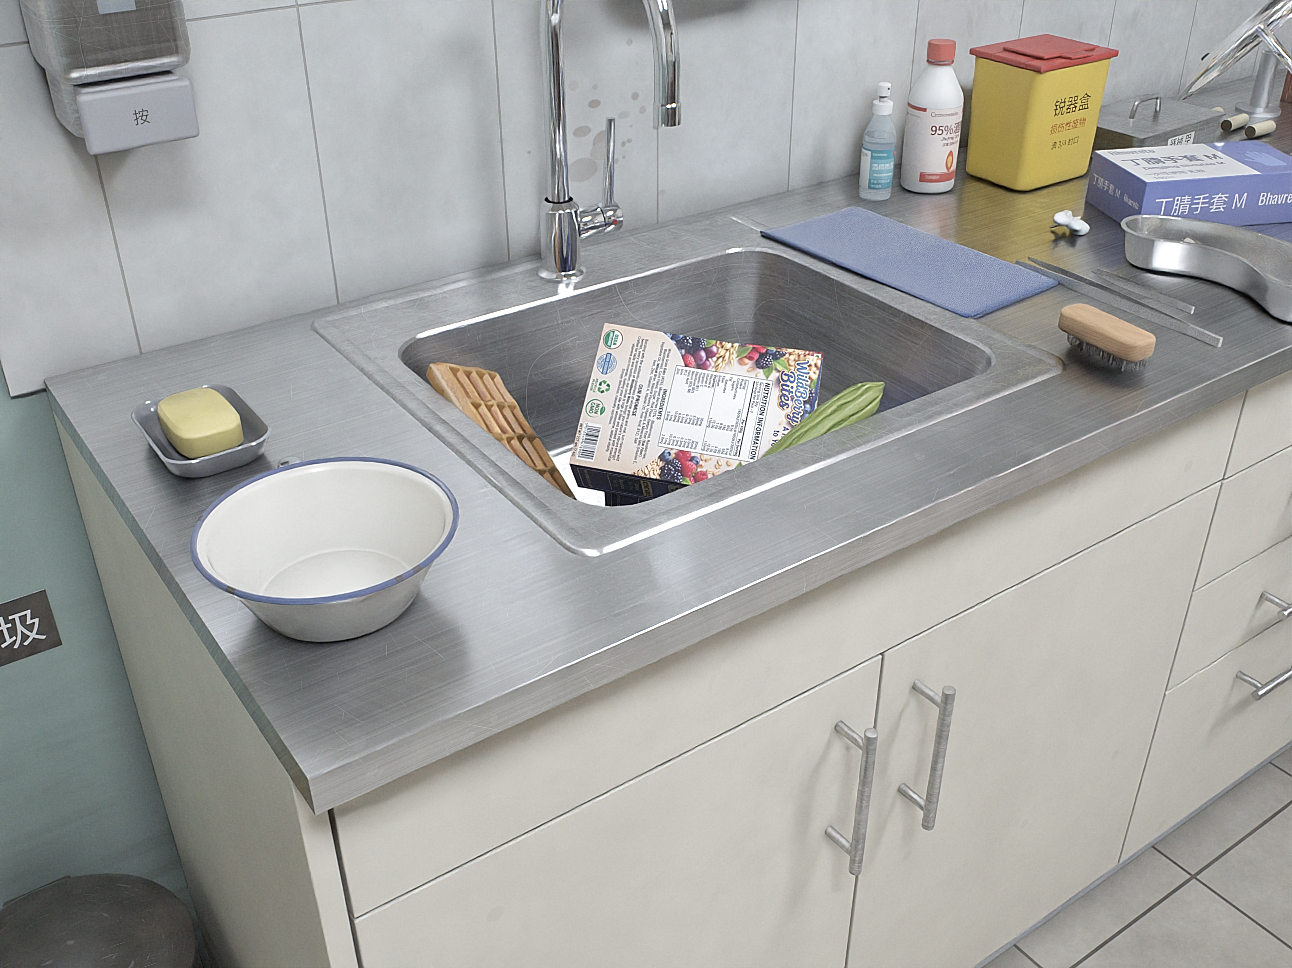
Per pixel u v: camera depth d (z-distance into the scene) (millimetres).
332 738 757
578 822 954
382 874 856
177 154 1145
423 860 873
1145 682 1447
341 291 1299
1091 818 1527
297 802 784
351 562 903
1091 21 1793
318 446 1053
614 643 832
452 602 870
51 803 1367
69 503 1235
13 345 1134
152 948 1268
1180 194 1445
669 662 935
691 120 1463
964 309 1272
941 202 1556
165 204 1158
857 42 1557
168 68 1022
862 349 1344
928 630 1128
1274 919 1755
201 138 1152
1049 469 1050
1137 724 1486
